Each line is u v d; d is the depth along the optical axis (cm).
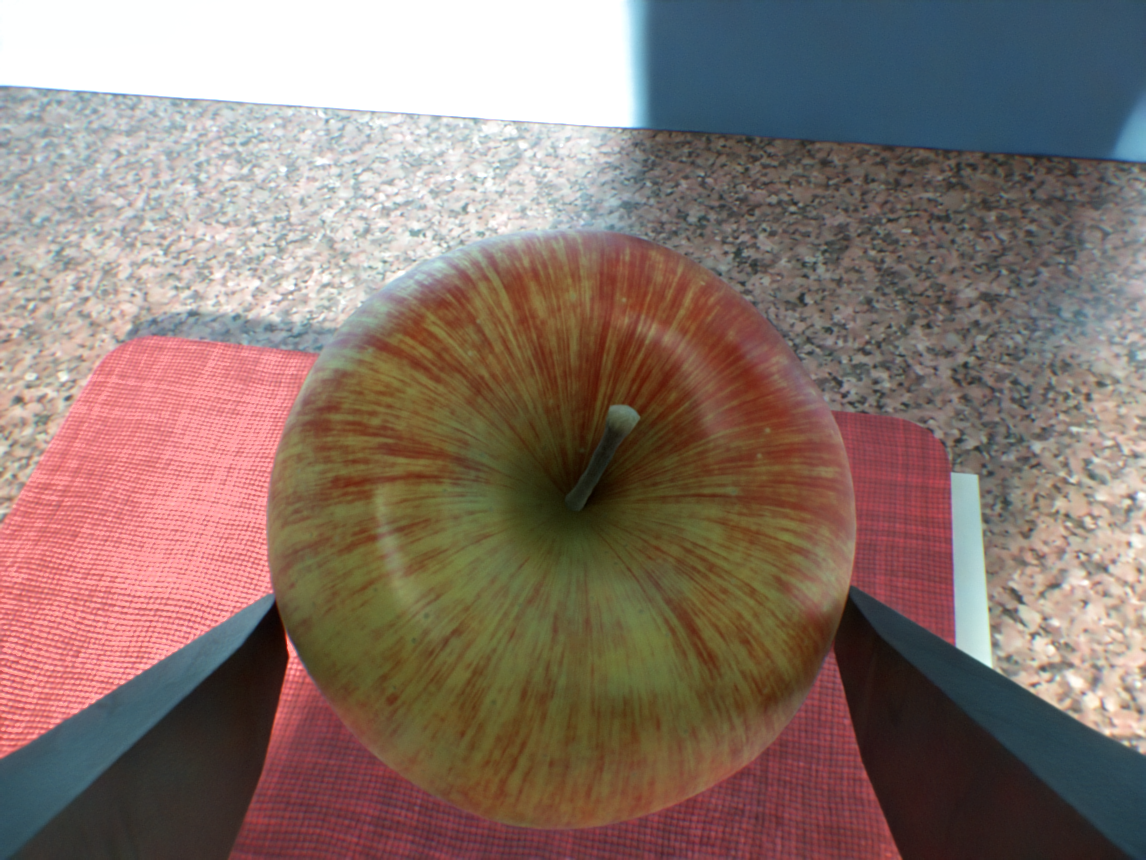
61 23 38.9
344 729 25.0
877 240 33.8
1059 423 29.1
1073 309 31.5
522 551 10.0
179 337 33.3
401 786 24.1
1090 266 32.5
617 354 10.4
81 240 36.4
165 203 37.3
